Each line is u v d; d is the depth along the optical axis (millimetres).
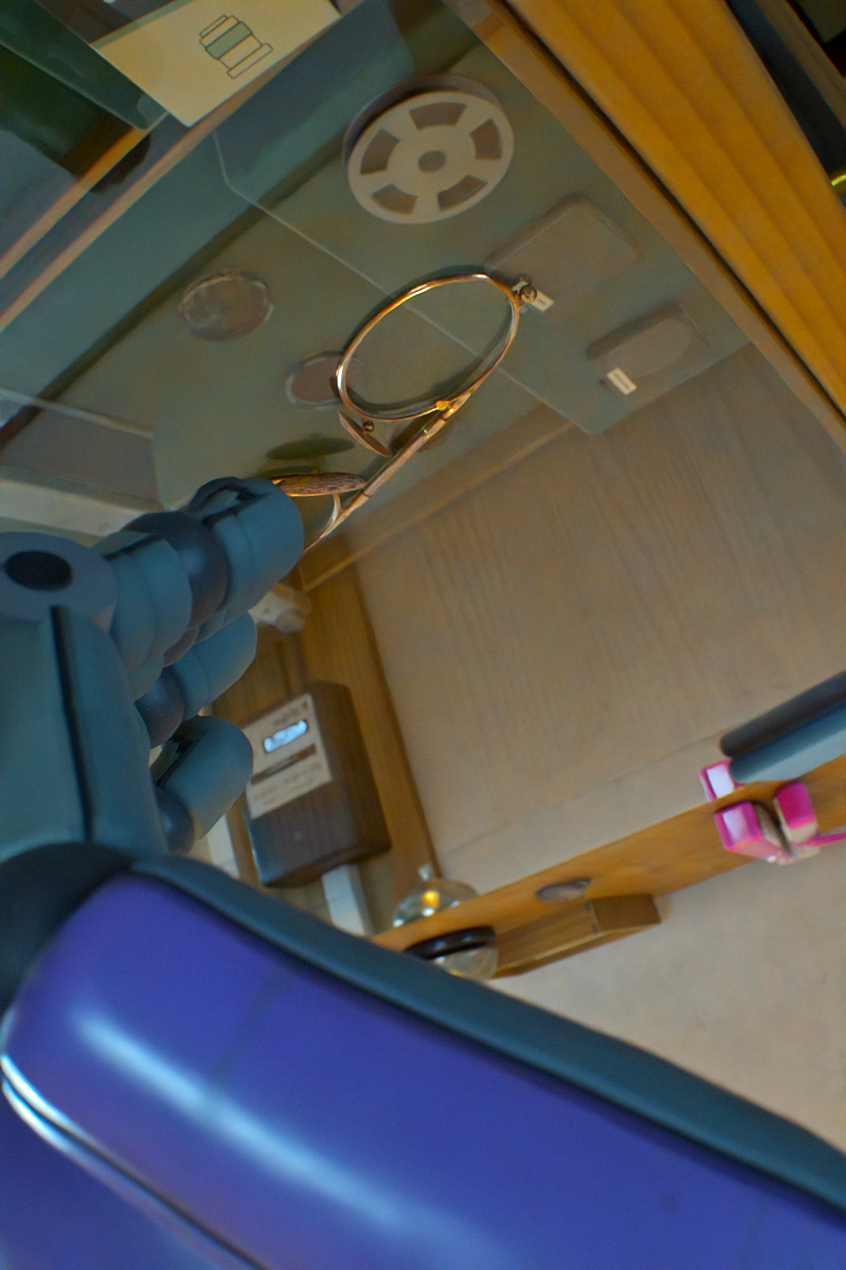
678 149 166
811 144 1128
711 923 1055
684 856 854
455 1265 51
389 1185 53
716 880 1060
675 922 1076
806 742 541
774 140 168
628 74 149
